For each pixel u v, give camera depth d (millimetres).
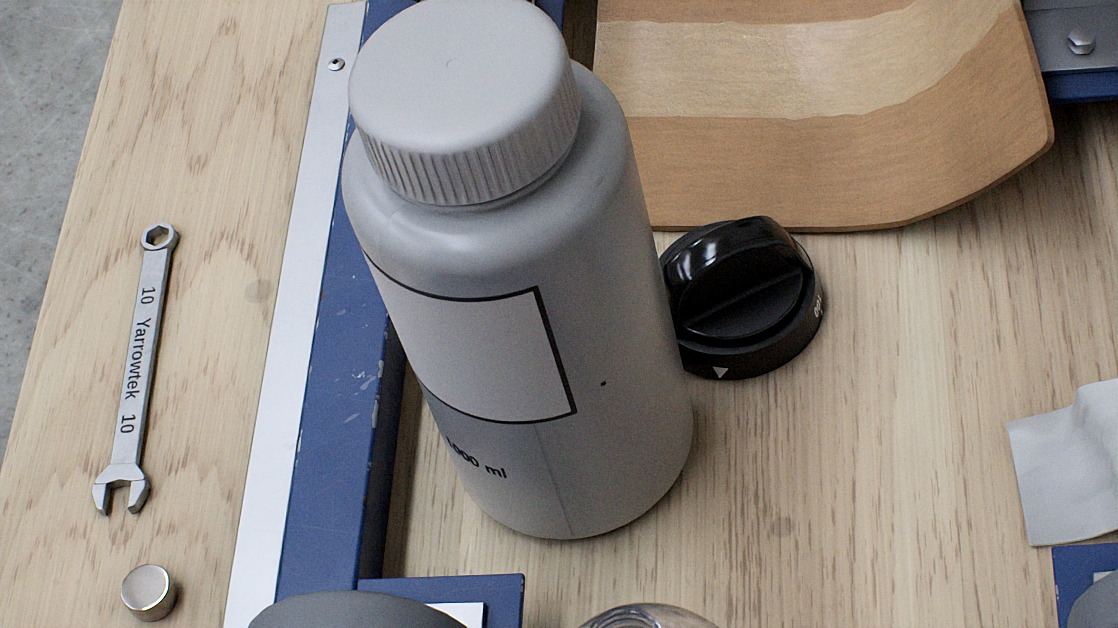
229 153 845
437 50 560
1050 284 727
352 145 593
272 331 752
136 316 792
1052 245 738
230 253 810
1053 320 718
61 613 717
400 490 724
